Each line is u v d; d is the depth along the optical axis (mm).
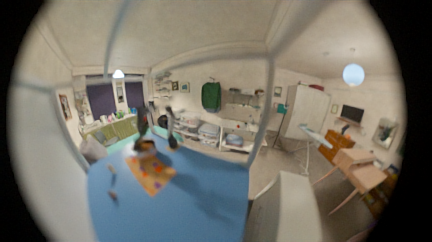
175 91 2484
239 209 249
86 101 864
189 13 568
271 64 280
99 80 315
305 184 288
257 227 270
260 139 417
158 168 491
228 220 204
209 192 361
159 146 752
